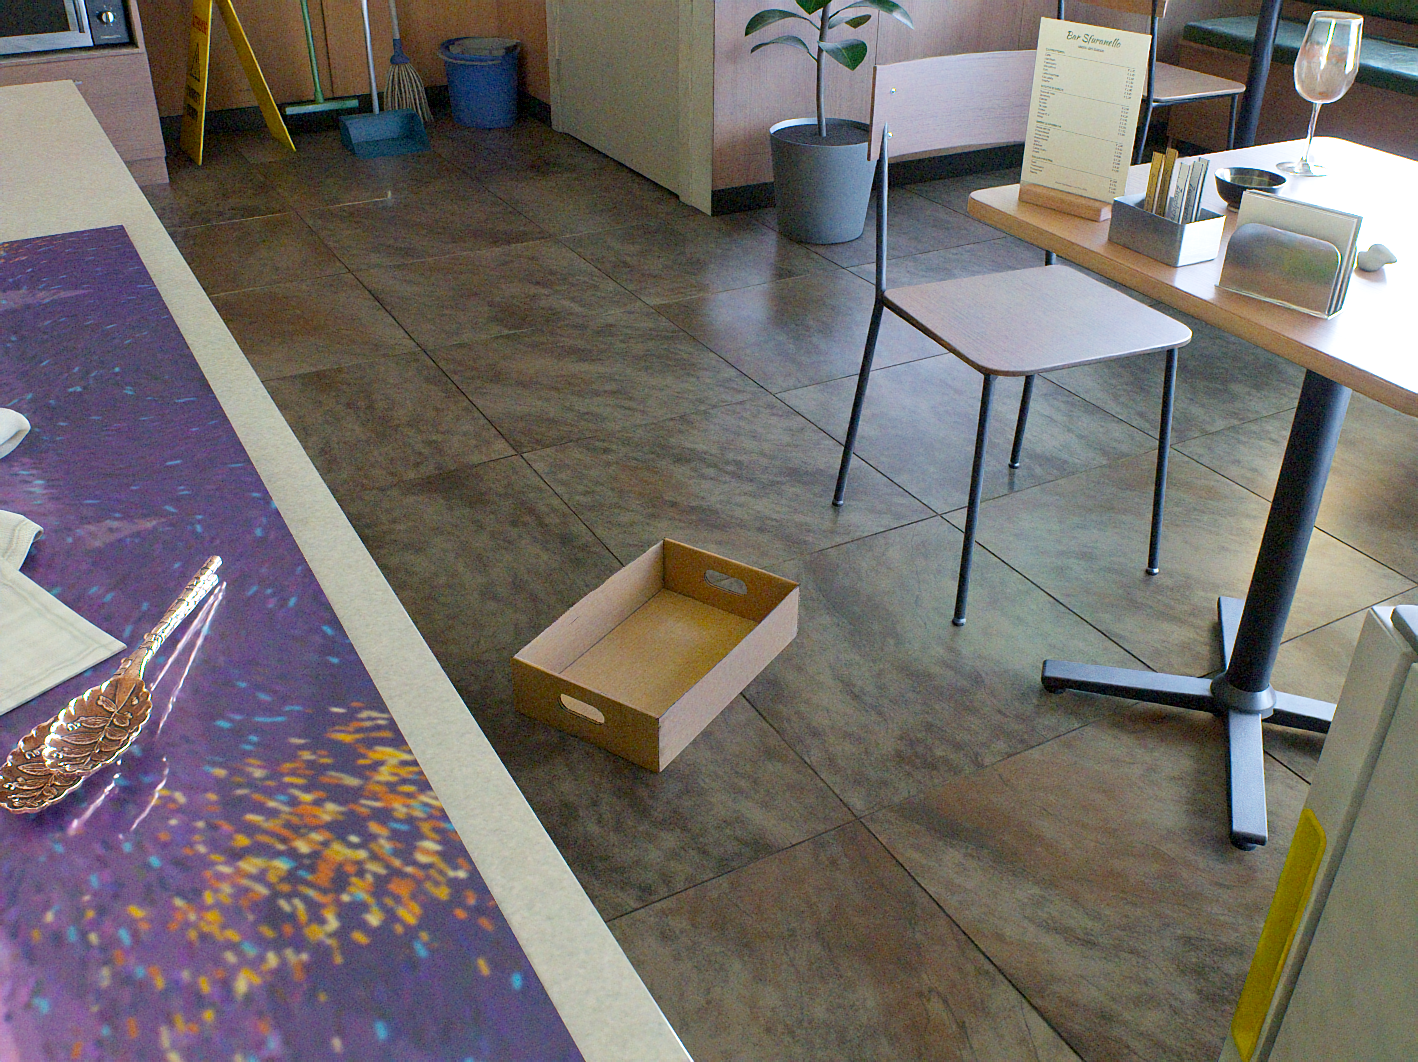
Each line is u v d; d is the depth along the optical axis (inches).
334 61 191.26
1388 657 26.98
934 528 95.98
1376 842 27.40
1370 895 27.62
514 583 89.16
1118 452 106.57
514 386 115.93
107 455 20.65
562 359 121.03
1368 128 156.89
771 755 74.45
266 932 12.48
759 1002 59.86
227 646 16.38
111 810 13.86
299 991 11.89
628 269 141.53
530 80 194.92
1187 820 70.26
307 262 142.51
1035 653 83.02
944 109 86.14
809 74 155.00
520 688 76.37
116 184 33.37
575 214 157.56
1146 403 114.54
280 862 13.26
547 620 85.50
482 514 96.95
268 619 16.89
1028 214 63.93
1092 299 86.86
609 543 93.69
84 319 25.42
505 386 115.91
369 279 138.22
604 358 121.32
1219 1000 60.13
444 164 175.38
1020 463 104.74
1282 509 69.35
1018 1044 58.03
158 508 19.26
